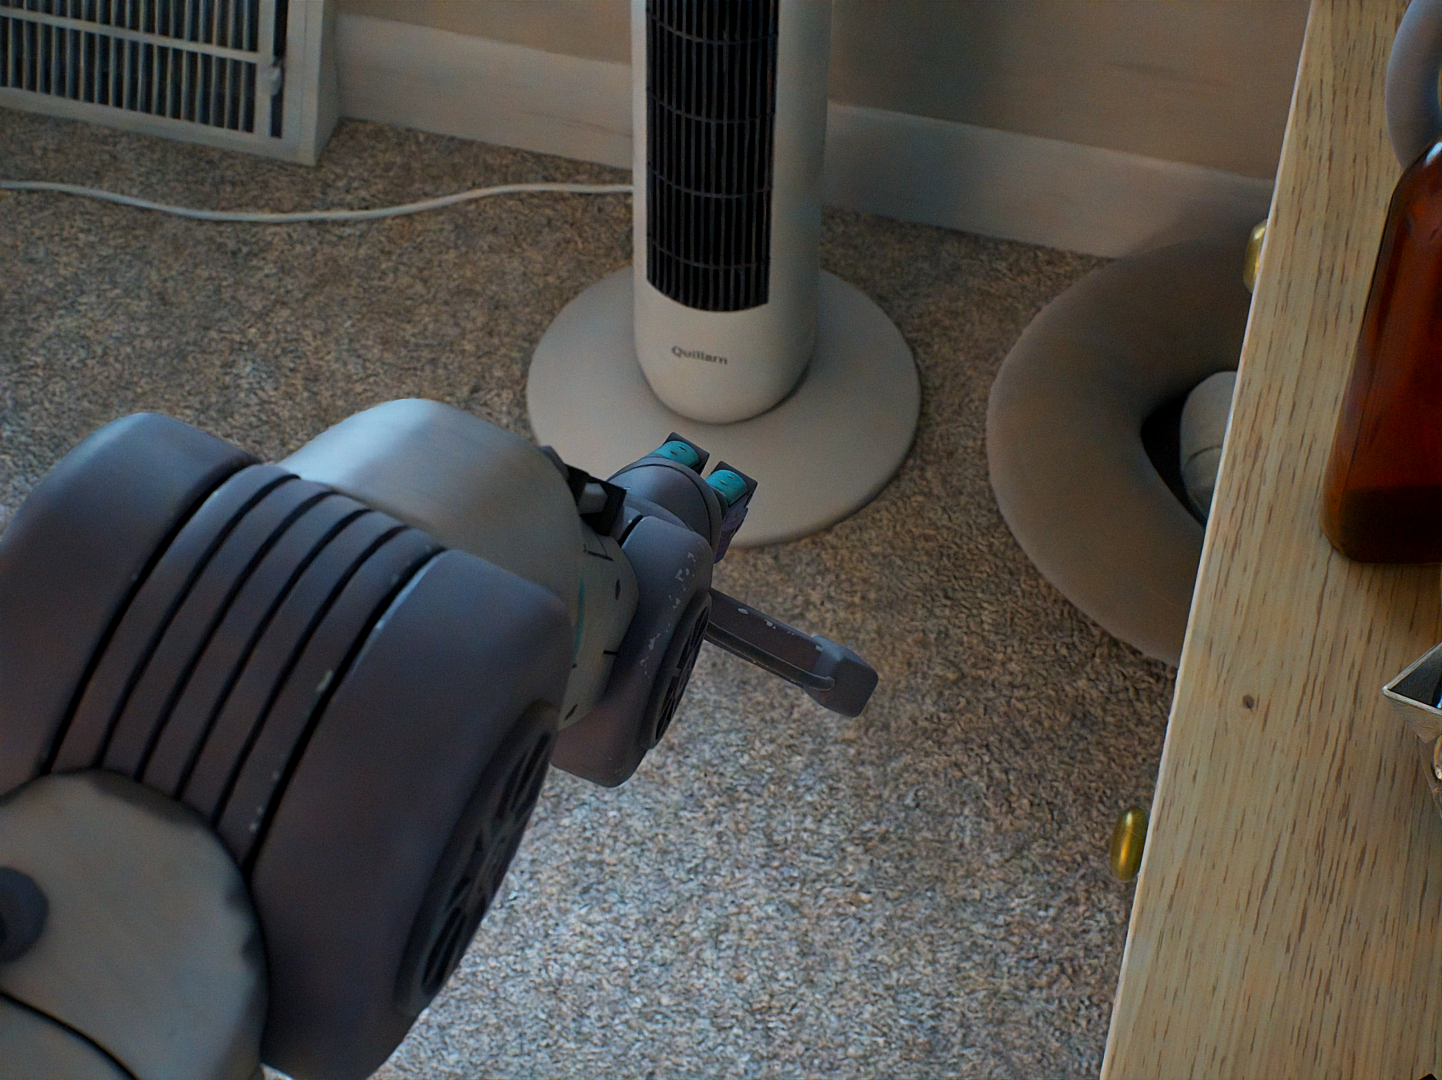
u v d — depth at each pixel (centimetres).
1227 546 110.8
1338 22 128.8
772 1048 190.3
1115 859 133.8
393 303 230.3
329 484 51.6
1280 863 102.2
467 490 53.4
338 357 226.8
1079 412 208.4
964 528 216.9
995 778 203.3
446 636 46.7
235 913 45.4
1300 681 106.9
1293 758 104.9
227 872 45.4
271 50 235.9
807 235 207.3
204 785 45.7
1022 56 224.0
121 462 47.8
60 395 224.1
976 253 234.2
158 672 45.9
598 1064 189.5
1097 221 231.7
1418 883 101.7
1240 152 225.4
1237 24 217.2
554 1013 191.7
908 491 219.0
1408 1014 98.6
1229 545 110.8
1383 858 102.3
